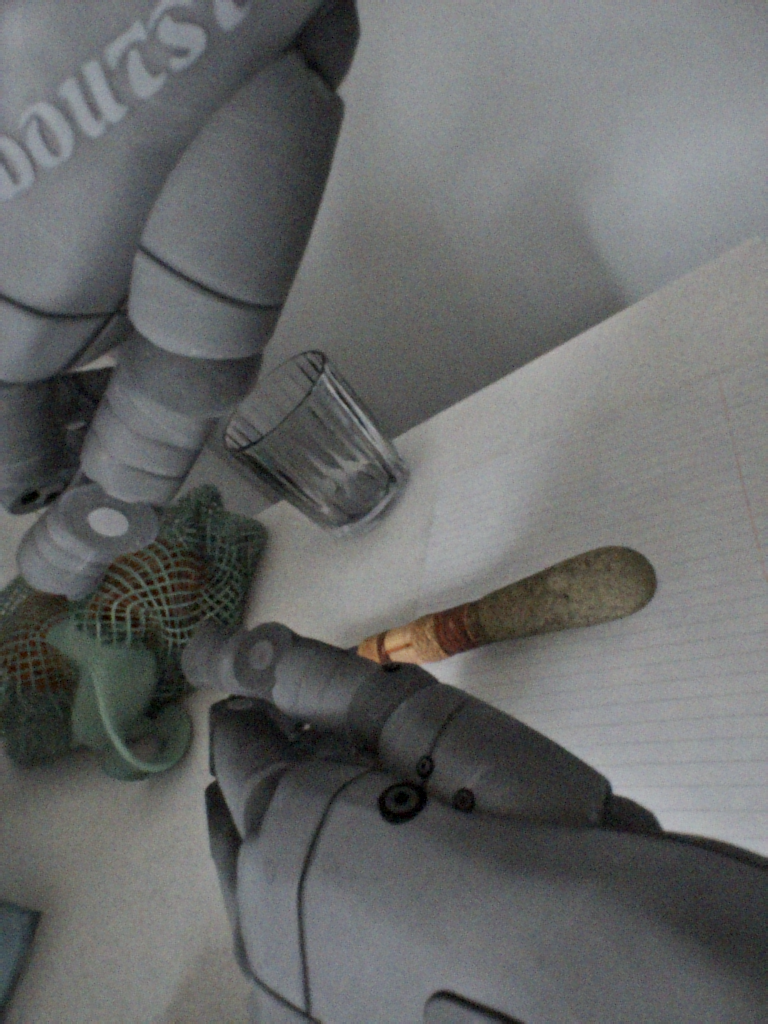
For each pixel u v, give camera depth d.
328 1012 0.106
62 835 0.388
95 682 0.343
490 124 0.630
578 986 0.084
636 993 0.080
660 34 0.582
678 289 0.352
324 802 0.114
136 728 0.383
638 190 0.661
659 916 0.084
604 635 0.245
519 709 0.248
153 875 0.319
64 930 0.335
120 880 0.332
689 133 0.628
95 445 0.112
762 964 0.078
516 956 0.089
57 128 0.069
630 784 0.208
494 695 0.258
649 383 0.319
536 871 0.094
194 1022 0.256
